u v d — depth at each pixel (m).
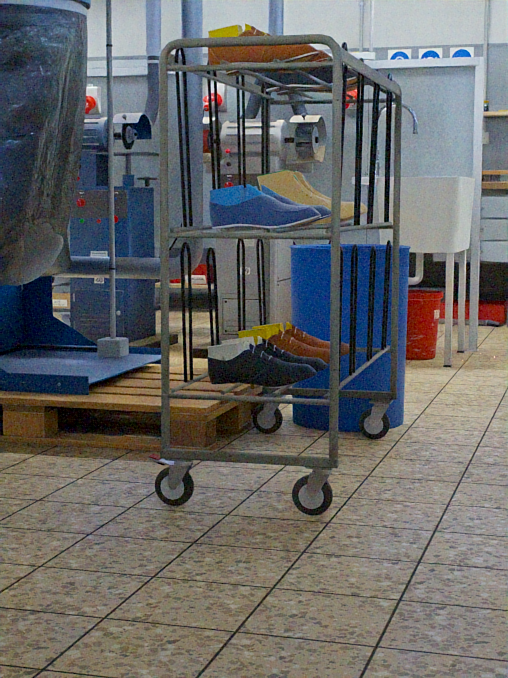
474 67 5.916
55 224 4.112
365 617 2.194
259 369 2.975
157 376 4.187
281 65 2.763
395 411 4.004
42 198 4.554
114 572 2.455
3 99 4.422
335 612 2.220
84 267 4.545
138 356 4.443
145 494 3.103
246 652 2.024
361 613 2.215
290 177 3.491
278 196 3.103
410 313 5.665
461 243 5.574
